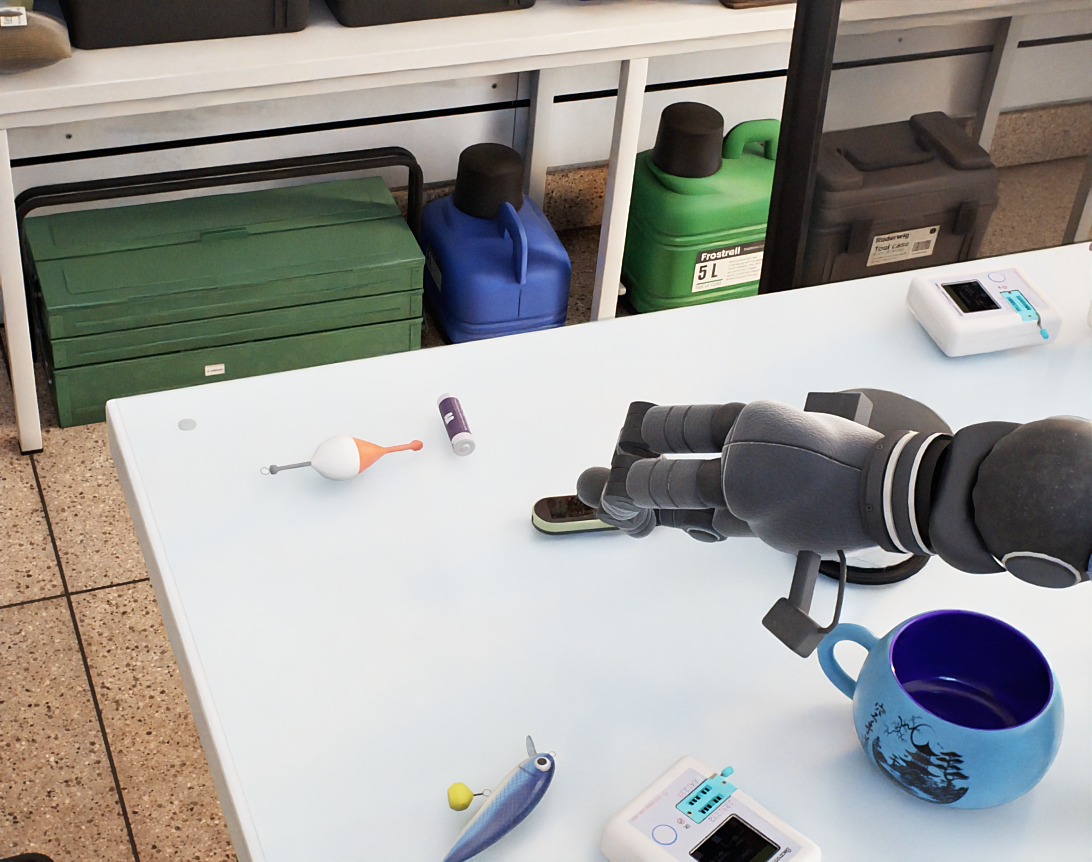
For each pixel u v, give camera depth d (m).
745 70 2.697
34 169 2.381
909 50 1.512
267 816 0.947
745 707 1.032
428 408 1.213
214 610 1.056
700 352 1.286
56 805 1.874
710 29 2.231
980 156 1.603
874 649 0.993
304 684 1.018
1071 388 1.289
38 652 2.032
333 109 2.486
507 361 1.260
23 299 2.141
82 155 2.408
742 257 2.535
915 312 1.321
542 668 1.042
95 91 1.989
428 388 1.230
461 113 2.565
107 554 2.158
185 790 1.902
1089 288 1.389
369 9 2.117
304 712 1.003
